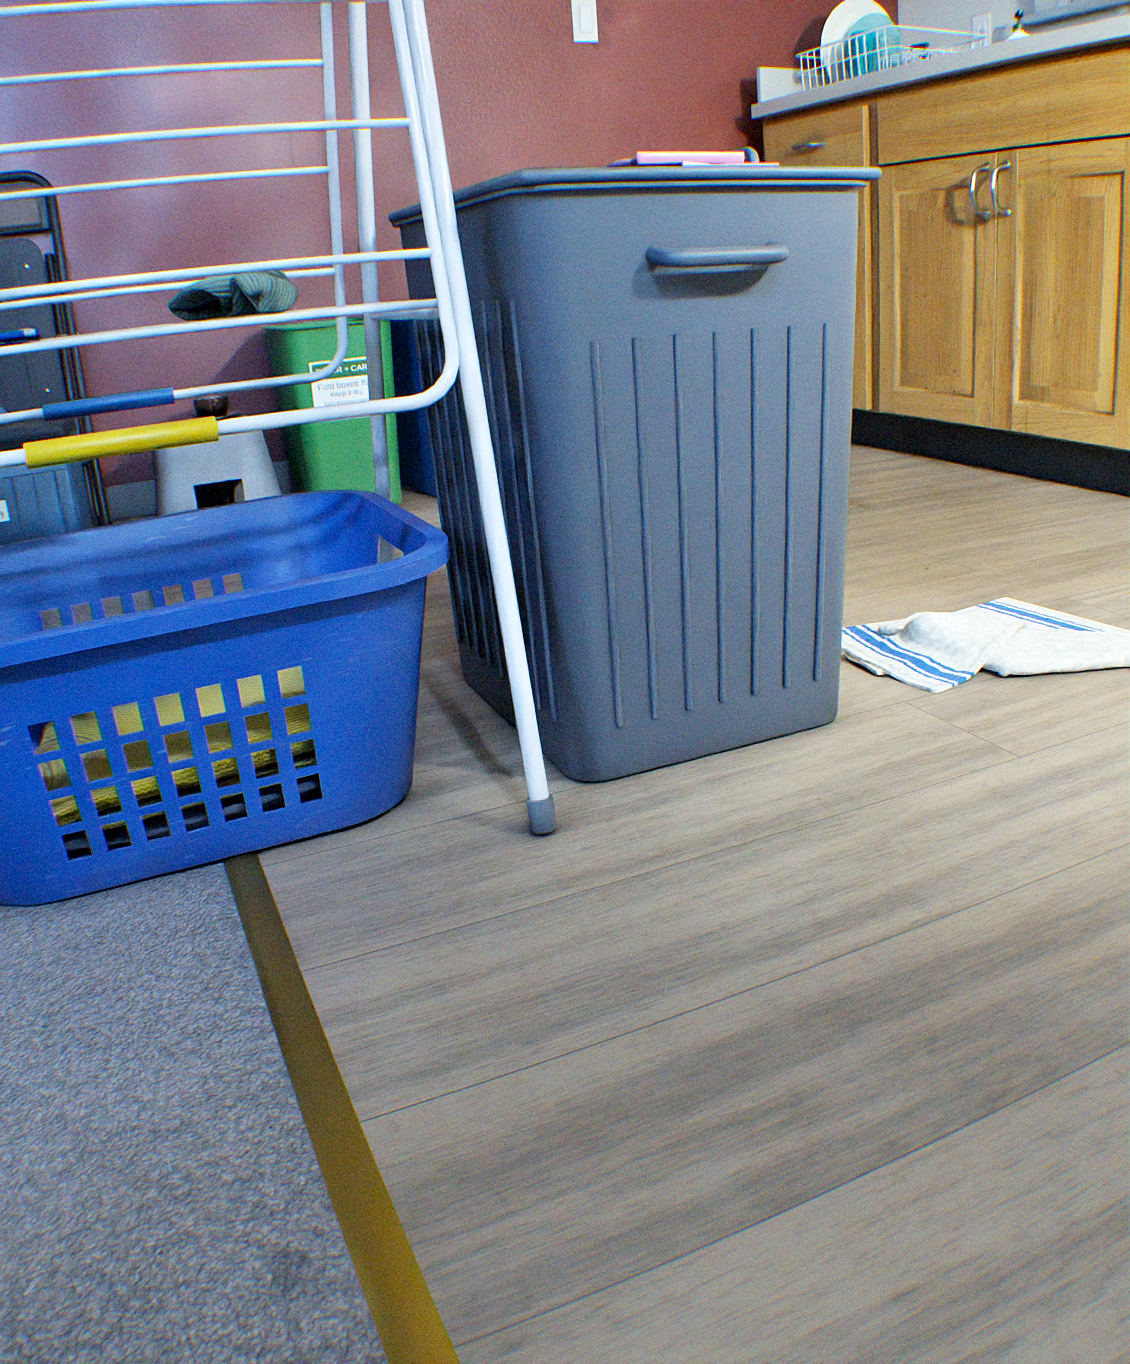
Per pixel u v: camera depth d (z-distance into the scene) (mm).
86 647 814
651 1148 620
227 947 844
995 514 2067
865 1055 682
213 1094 682
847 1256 535
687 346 965
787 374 1016
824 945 800
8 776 849
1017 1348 472
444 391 877
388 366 2386
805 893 868
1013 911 820
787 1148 612
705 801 1031
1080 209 2001
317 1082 684
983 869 880
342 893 914
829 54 2780
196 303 971
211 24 2377
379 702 973
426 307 962
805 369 1022
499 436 1048
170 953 839
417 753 1179
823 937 809
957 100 2213
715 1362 483
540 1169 610
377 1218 575
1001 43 2038
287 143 2533
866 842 937
